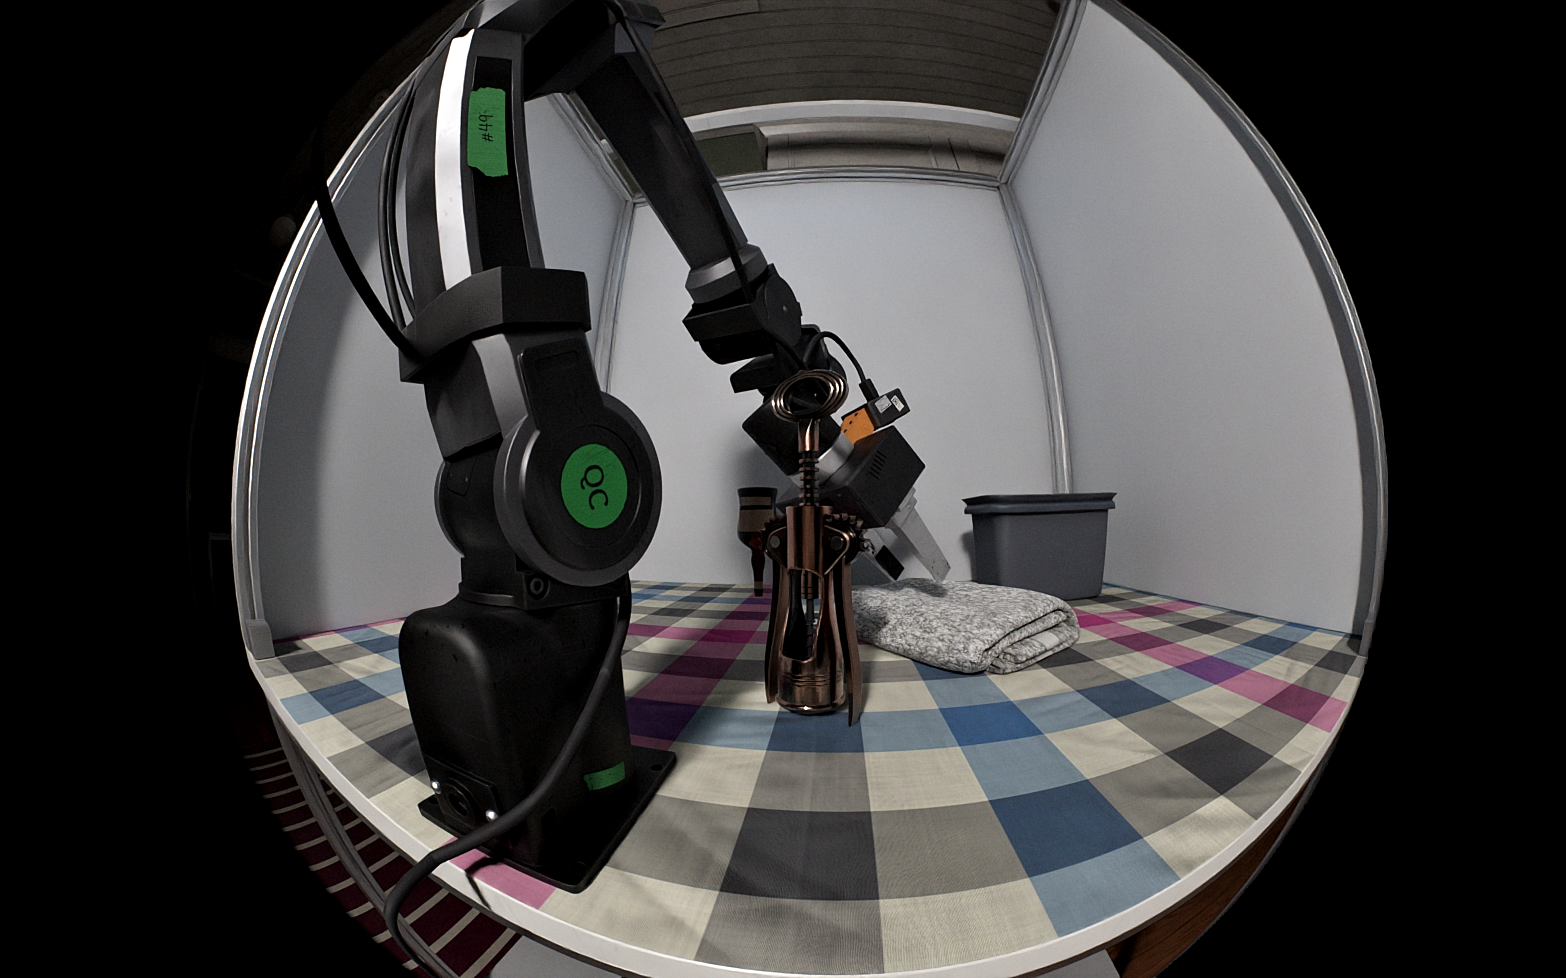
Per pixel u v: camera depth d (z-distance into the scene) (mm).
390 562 325
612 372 809
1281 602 194
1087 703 188
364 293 73
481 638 89
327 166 622
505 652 93
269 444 162
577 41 104
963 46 893
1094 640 296
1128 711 164
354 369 263
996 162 892
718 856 106
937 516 724
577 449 116
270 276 983
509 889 69
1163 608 347
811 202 782
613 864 94
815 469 229
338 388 245
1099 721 164
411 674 87
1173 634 261
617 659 129
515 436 98
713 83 1209
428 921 303
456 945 282
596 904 74
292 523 195
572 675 118
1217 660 181
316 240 148
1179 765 101
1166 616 316
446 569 414
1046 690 219
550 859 85
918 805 131
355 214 198
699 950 64
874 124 926
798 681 210
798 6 794
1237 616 248
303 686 122
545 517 105
